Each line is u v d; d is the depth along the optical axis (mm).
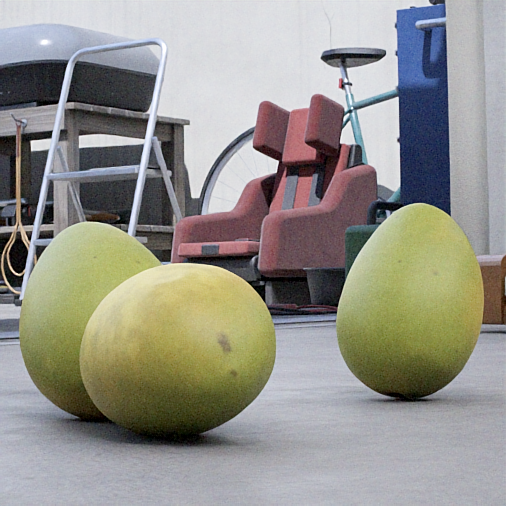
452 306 703
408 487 412
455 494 396
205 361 515
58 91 5111
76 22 6166
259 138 4313
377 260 724
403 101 3471
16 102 5177
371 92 5320
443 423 600
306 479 434
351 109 4931
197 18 5788
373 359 709
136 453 507
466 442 526
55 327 619
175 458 491
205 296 529
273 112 4346
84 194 6124
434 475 437
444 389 792
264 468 462
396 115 5258
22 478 439
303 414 655
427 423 601
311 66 5472
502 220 2383
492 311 1650
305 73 5487
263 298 4001
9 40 5149
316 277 3770
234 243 3947
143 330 524
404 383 709
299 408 687
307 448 517
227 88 5698
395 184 5259
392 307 704
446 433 559
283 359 1143
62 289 628
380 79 5298
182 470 459
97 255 640
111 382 535
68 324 616
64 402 625
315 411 669
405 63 3468
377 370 710
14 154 6012
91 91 5219
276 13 5567
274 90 5569
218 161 5227
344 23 5389
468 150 2477
